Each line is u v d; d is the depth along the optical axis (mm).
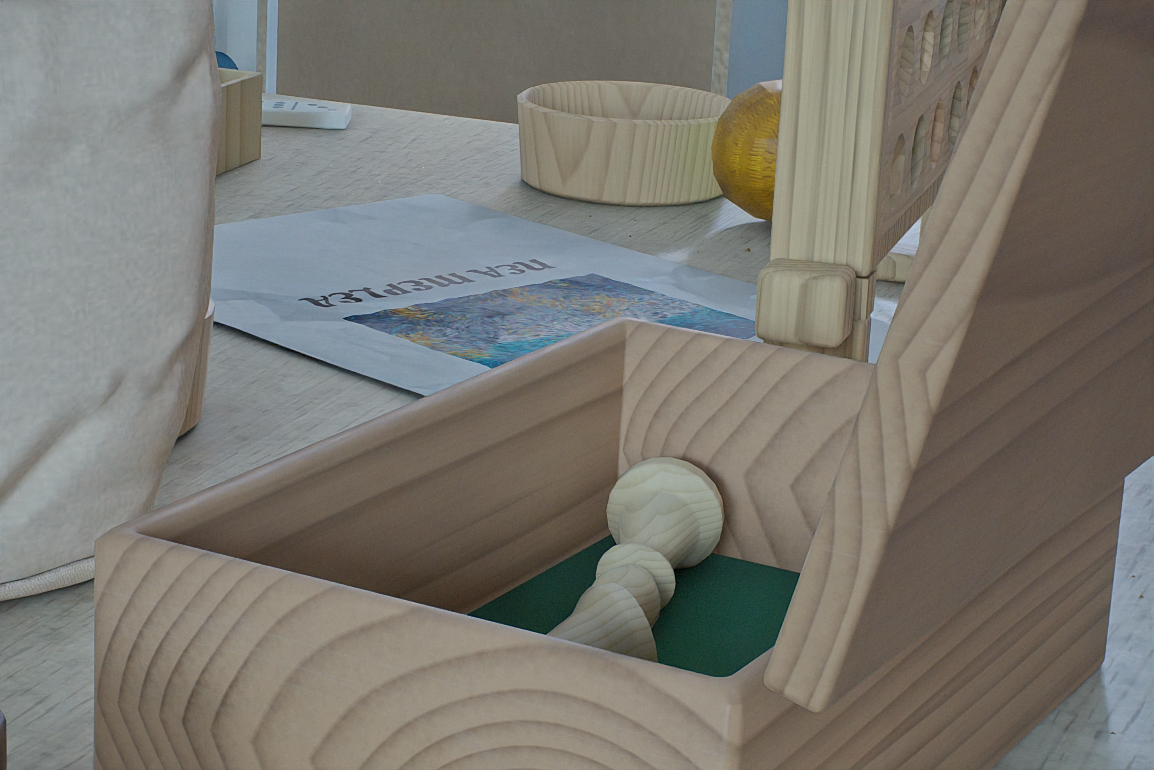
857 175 750
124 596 524
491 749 491
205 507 547
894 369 438
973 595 563
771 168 1067
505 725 489
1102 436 553
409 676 496
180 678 522
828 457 676
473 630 489
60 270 634
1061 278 469
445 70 2085
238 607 512
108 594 526
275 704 513
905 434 439
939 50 879
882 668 523
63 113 627
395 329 910
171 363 668
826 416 674
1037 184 431
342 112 1235
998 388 465
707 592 668
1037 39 415
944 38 879
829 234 756
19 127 620
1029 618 599
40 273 631
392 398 840
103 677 531
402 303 943
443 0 2076
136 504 674
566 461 679
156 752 529
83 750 581
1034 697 613
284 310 925
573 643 483
